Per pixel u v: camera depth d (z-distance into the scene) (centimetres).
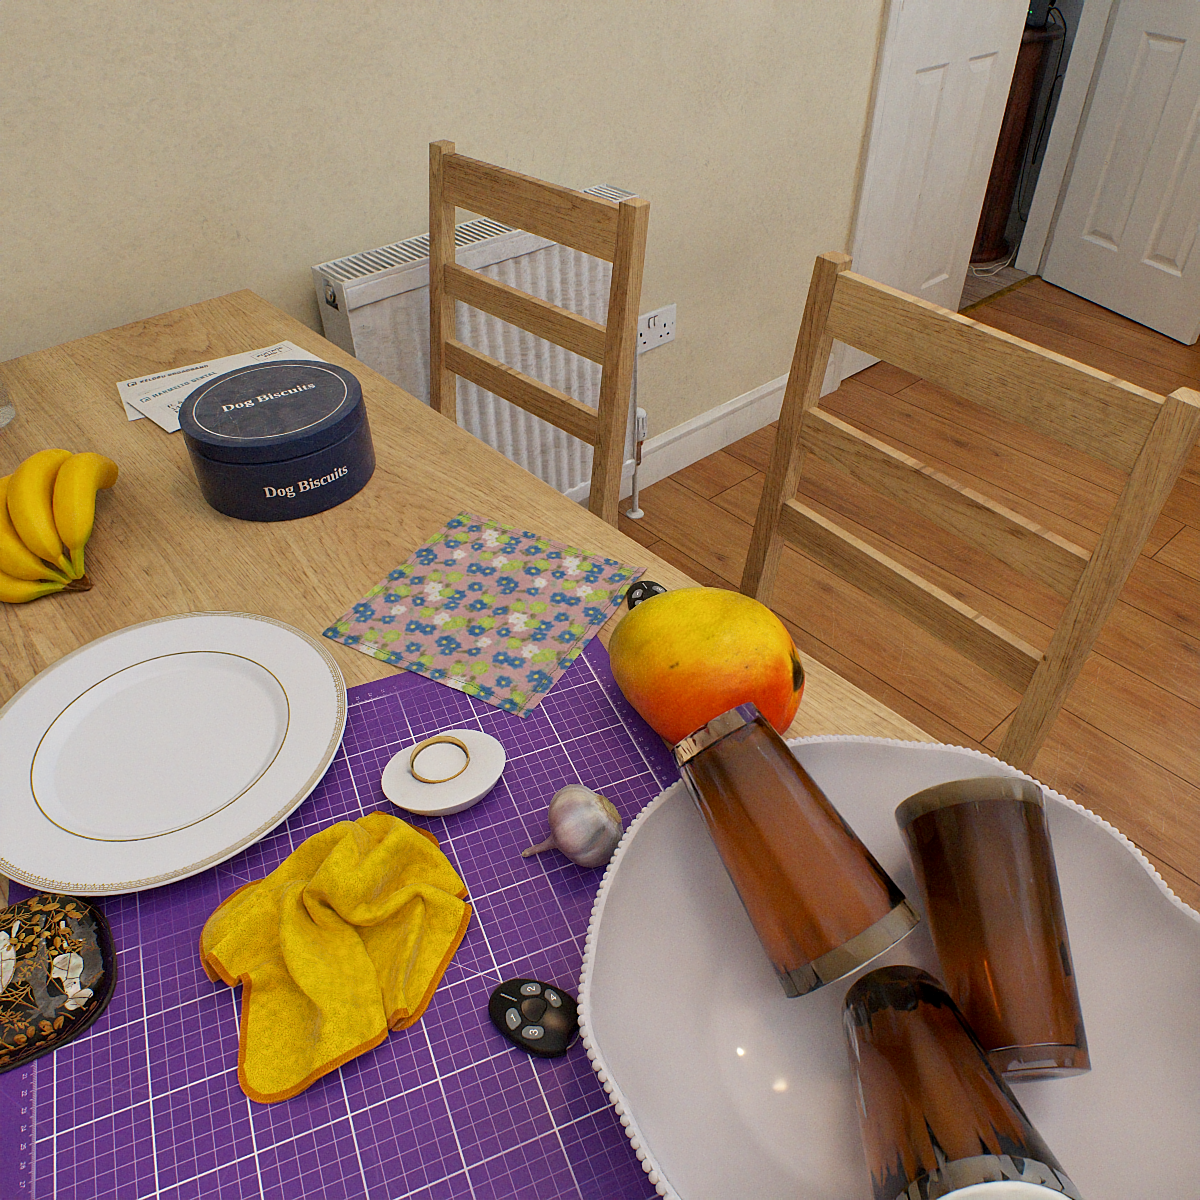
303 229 142.1
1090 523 217.0
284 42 127.0
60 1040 52.0
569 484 194.1
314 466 89.2
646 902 54.4
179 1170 47.4
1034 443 244.2
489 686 73.7
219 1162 47.8
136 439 103.8
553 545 88.0
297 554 87.5
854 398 263.0
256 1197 46.5
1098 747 165.6
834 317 99.2
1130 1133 46.6
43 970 53.0
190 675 73.9
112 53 114.2
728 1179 44.7
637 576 83.6
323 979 52.9
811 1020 52.4
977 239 337.4
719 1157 45.7
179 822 63.2
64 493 80.9
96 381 114.6
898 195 244.1
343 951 55.7
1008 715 171.6
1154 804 155.9
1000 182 324.9
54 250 120.8
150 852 60.1
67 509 80.4
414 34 138.5
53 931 55.0
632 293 117.1
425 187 152.3
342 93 135.8
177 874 58.4
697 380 225.1
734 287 217.2
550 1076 51.1
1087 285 312.0
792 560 207.2
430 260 142.3
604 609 80.9
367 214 147.9
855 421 253.2
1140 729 168.6
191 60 120.5
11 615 81.2
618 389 123.9
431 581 84.1
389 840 57.5
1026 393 84.8
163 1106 49.9
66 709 70.1
